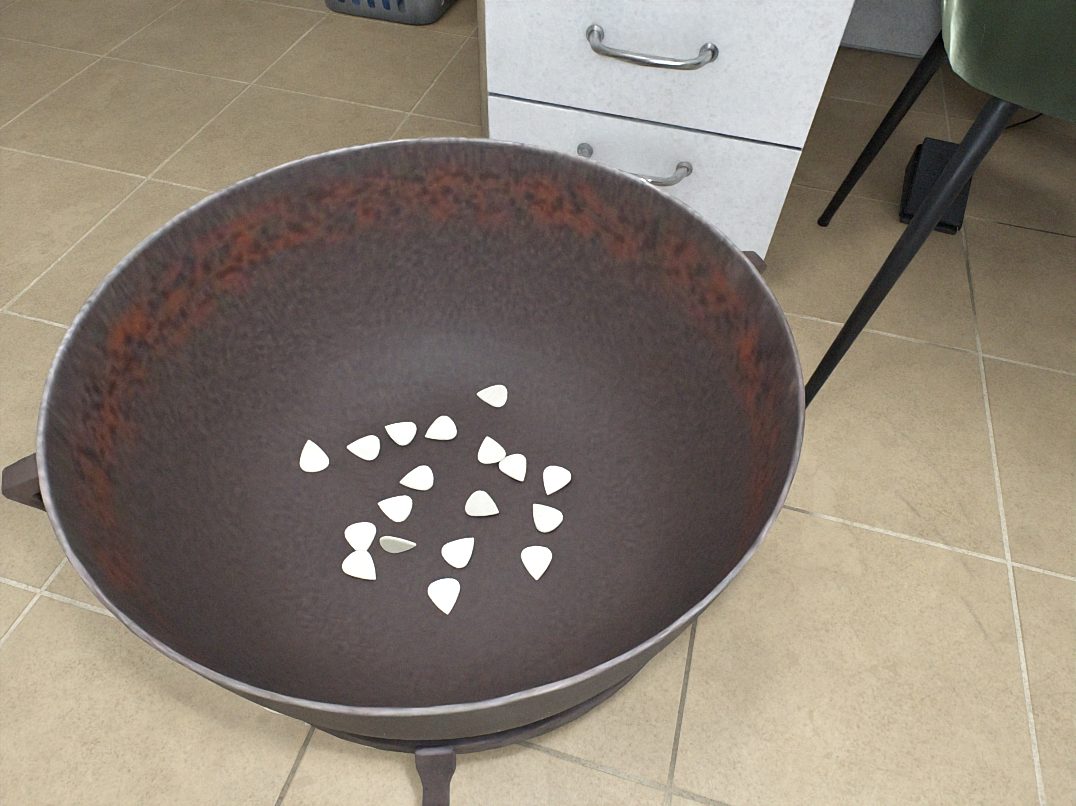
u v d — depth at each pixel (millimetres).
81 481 418
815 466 873
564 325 687
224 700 681
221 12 1578
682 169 877
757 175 869
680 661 719
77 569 346
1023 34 550
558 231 640
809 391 878
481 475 654
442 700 500
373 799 634
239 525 573
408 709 312
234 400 601
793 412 438
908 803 646
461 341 710
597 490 642
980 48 580
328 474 641
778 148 836
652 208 575
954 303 1065
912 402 942
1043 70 556
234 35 1514
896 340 1013
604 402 676
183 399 552
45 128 1273
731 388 546
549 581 589
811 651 730
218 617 486
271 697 313
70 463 413
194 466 554
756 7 730
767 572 783
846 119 1384
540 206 630
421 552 603
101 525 417
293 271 618
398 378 699
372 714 310
